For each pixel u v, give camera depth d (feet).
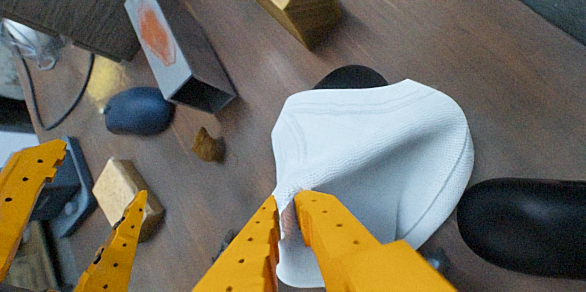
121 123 0.988
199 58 0.802
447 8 0.621
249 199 0.849
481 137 0.576
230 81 0.915
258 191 0.835
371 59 0.696
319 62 0.764
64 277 6.667
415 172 0.568
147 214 0.948
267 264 0.240
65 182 1.174
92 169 1.286
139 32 0.806
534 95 0.539
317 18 0.676
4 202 0.332
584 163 0.500
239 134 0.883
